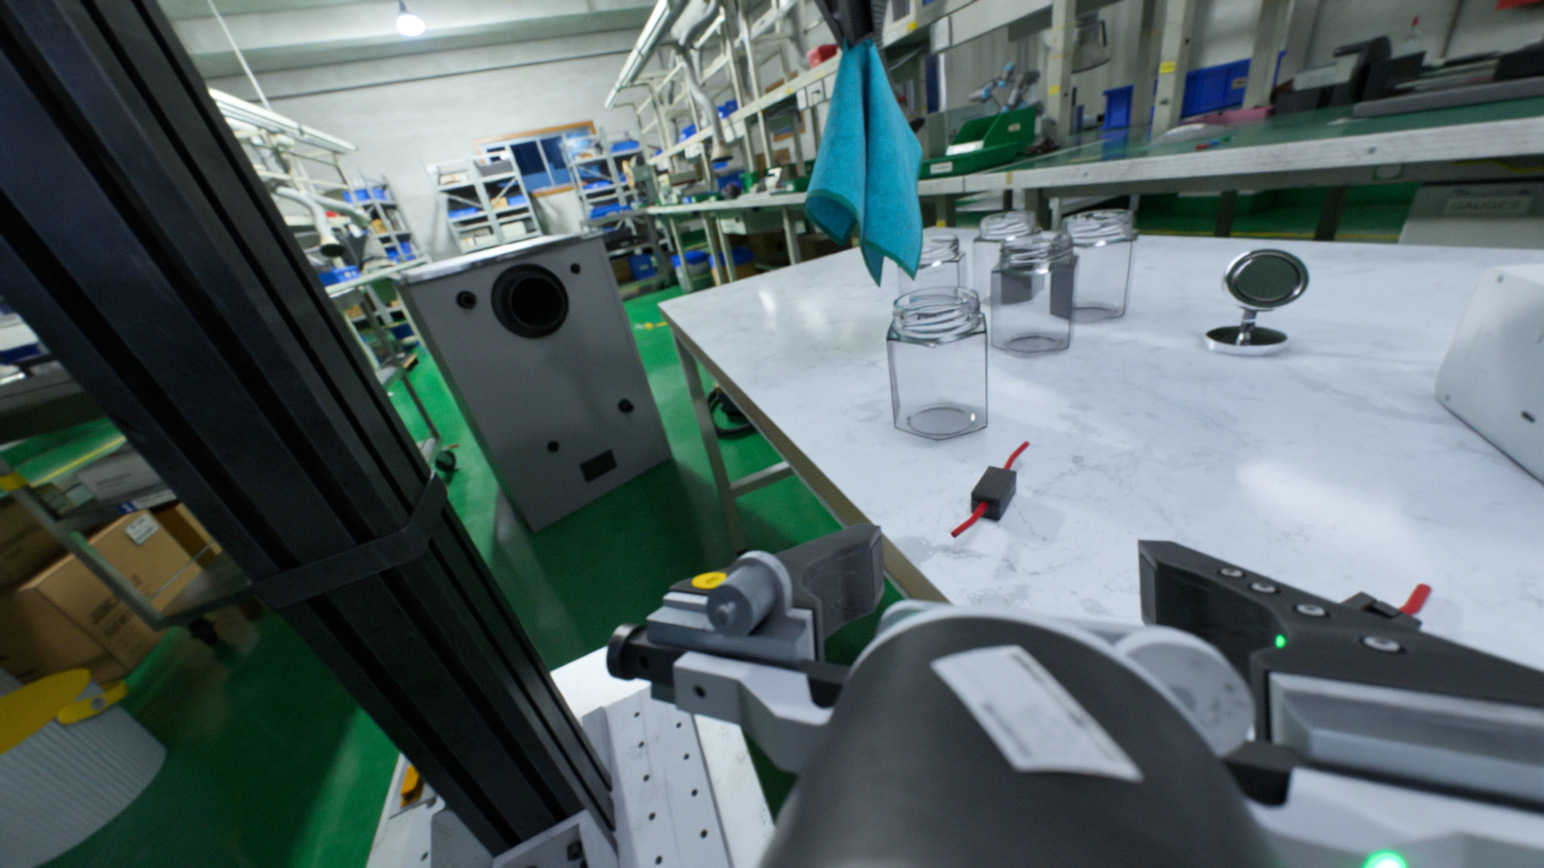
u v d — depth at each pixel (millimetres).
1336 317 421
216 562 1543
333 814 926
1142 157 873
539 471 1587
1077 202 3752
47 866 946
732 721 102
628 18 7738
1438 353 347
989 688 55
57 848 956
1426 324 384
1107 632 75
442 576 250
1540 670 77
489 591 311
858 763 50
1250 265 383
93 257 164
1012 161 1349
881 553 183
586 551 1487
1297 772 70
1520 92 636
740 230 2893
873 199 471
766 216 2854
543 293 1848
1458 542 219
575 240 1489
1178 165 808
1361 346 374
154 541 1607
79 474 1211
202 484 195
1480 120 567
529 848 319
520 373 1487
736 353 654
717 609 104
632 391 1738
